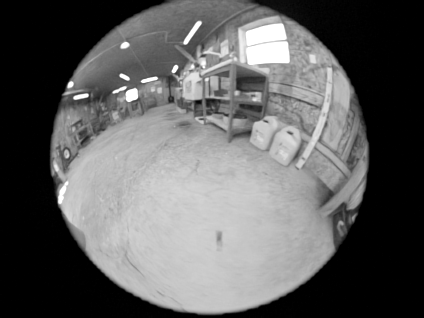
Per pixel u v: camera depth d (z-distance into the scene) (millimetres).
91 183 463
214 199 524
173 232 354
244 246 290
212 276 171
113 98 4111
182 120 1908
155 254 233
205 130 1378
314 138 488
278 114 968
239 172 696
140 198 491
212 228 383
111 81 2018
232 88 705
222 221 413
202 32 1007
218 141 1094
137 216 385
